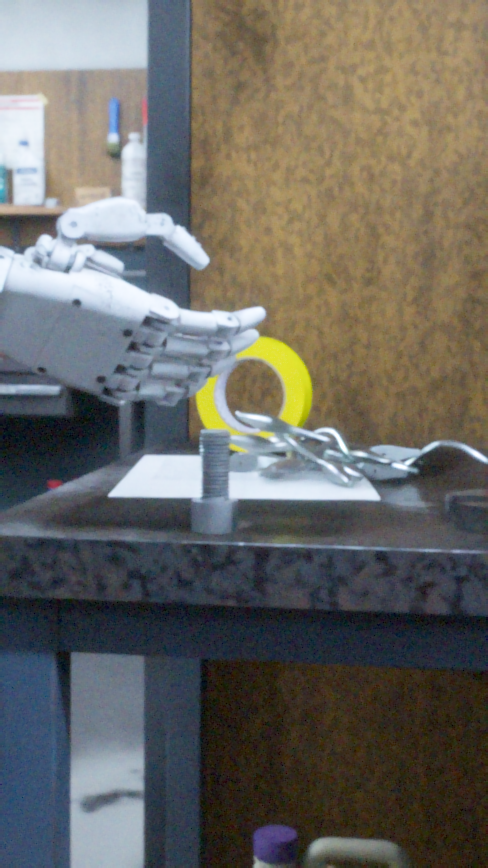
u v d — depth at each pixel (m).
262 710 1.407
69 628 0.784
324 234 1.354
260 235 1.364
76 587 0.758
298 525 0.810
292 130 1.350
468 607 0.726
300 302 1.364
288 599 0.740
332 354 1.364
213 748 1.419
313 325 1.364
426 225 1.339
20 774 0.794
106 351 0.720
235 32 1.350
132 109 4.296
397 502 0.922
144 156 4.213
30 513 0.849
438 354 1.348
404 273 1.346
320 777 1.404
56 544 0.758
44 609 0.783
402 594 0.731
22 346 0.715
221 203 1.367
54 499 0.919
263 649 0.768
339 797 1.403
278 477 1.067
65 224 0.693
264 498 0.936
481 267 1.334
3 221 4.391
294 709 1.402
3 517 0.830
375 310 1.353
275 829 1.268
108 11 4.320
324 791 1.405
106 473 1.085
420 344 1.350
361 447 1.122
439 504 0.914
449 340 1.345
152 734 1.428
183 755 1.362
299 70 1.344
